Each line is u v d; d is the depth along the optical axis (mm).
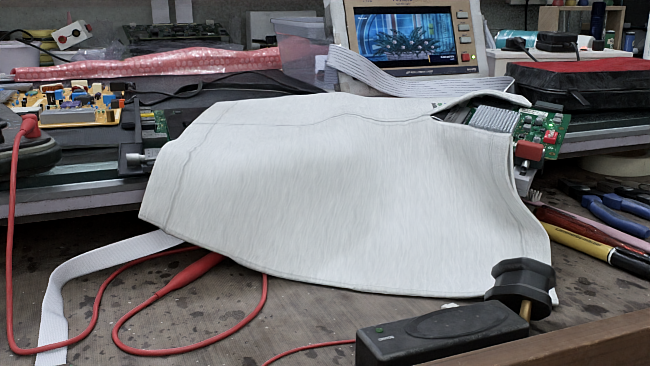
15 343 396
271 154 511
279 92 883
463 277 486
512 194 495
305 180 513
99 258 493
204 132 568
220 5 1419
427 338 355
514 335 369
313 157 520
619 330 333
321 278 485
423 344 349
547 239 506
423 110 700
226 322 431
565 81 714
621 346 331
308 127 590
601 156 783
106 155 587
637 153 826
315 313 443
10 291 409
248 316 431
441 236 518
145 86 943
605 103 732
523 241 513
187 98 832
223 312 444
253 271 511
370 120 593
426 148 574
